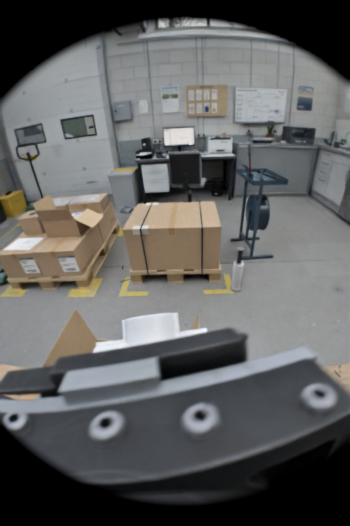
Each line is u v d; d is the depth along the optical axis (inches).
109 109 134.03
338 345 50.90
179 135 140.88
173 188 169.55
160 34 98.84
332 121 137.53
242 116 138.59
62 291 73.86
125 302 68.21
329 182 123.70
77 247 68.65
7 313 65.18
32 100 128.80
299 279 73.56
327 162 123.46
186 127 138.19
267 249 90.95
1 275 77.95
